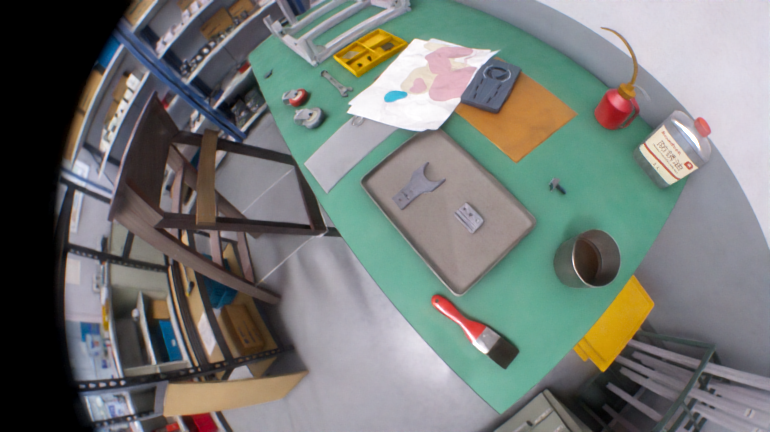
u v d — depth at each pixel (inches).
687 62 9.09
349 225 14.83
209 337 24.24
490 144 15.83
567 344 13.57
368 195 15.18
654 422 30.66
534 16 16.31
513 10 17.13
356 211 14.99
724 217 14.59
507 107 16.45
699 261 20.80
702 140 9.66
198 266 19.62
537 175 15.44
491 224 14.72
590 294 14.10
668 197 15.37
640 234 14.80
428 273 14.32
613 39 12.83
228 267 41.49
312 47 15.70
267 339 39.50
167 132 10.99
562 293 14.12
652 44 10.42
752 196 10.38
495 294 14.12
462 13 19.34
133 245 25.51
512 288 14.18
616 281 14.23
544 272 14.35
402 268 14.37
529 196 15.18
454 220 14.76
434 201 14.97
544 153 15.75
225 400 22.43
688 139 10.26
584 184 15.38
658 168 14.15
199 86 31.16
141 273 27.67
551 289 14.17
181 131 13.63
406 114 16.06
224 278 26.05
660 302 33.35
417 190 14.85
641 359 40.62
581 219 14.94
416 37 18.35
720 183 13.25
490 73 16.05
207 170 17.66
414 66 17.10
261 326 39.96
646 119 16.62
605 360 27.42
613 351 27.60
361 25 17.76
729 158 11.02
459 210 14.25
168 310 38.97
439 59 17.39
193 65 20.03
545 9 14.74
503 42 18.12
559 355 13.46
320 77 17.60
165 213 11.08
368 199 15.13
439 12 19.43
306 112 15.31
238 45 33.71
